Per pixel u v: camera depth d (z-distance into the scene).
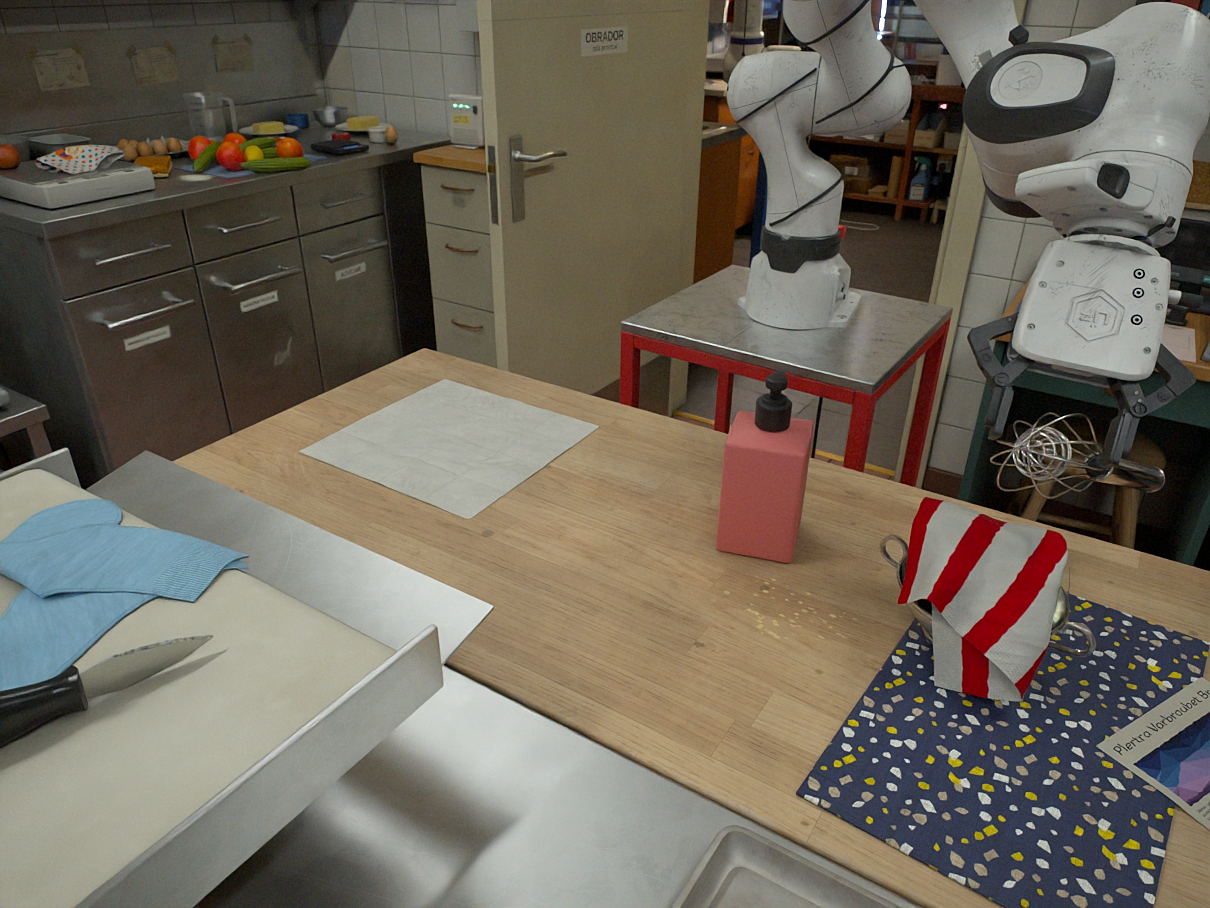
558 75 2.113
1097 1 1.982
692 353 1.339
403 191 2.964
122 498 0.794
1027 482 2.279
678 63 2.508
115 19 2.687
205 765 0.482
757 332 1.354
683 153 2.669
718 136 3.174
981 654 0.700
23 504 0.713
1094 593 0.841
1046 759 0.660
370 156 2.767
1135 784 0.641
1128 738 0.679
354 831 0.603
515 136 2.054
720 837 0.578
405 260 3.059
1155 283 0.668
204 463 1.047
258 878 0.571
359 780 0.641
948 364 2.488
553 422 1.146
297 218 2.636
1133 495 1.993
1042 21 2.054
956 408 2.538
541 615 0.806
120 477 0.820
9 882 0.420
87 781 0.472
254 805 0.480
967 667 0.708
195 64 2.929
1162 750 0.668
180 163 2.626
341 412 1.169
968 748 0.669
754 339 1.328
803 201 1.287
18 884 0.419
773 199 1.317
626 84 2.340
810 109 1.229
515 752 0.665
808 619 0.804
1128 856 0.588
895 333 1.355
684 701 0.713
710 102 4.621
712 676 0.738
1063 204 0.680
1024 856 0.588
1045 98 0.695
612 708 0.705
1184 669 0.747
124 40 2.721
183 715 0.514
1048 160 0.740
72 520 0.689
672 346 1.355
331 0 3.192
